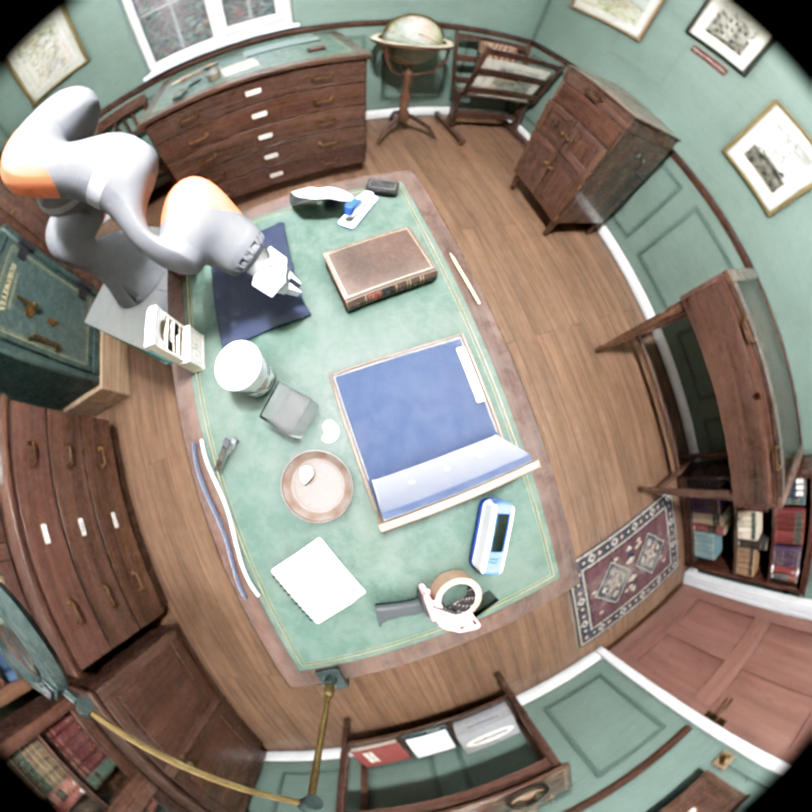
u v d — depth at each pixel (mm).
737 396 696
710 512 1197
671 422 1546
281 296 632
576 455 1445
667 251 1251
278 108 928
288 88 828
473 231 1598
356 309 656
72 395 960
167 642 925
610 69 720
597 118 779
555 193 1334
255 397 610
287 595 552
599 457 1456
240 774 627
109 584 778
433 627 566
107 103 550
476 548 577
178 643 993
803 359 536
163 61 561
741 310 581
